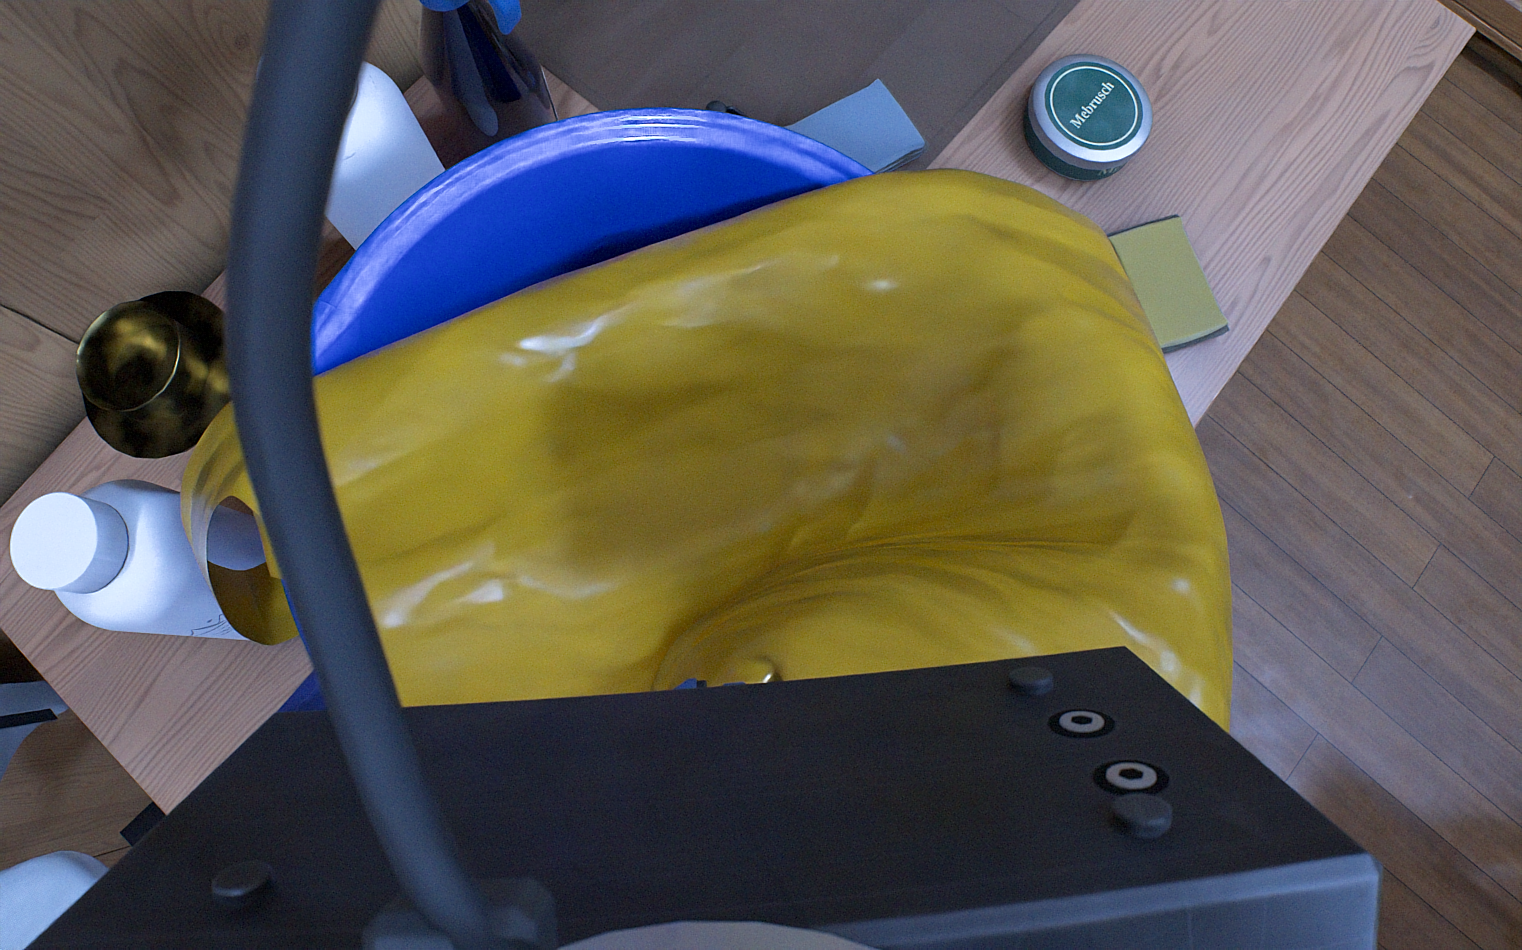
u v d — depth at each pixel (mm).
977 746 116
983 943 83
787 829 101
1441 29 688
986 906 84
